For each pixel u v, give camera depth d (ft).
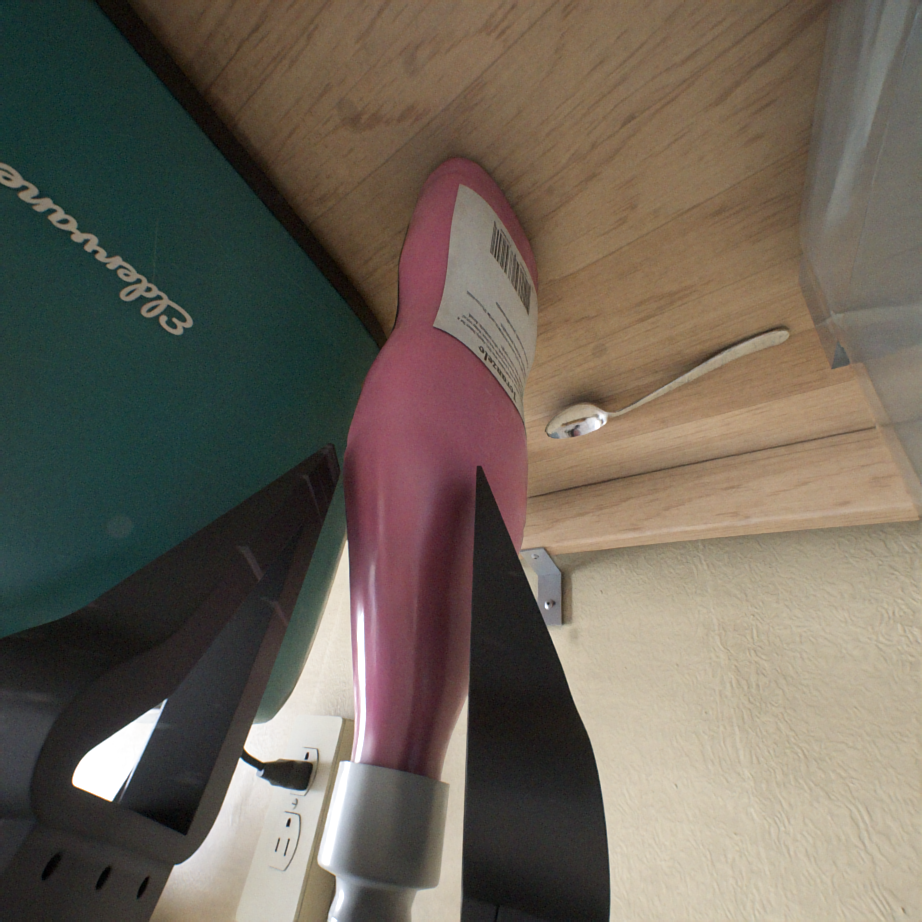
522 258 0.638
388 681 0.349
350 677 1.528
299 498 0.362
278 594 0.358
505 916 0.189
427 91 0.584
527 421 1.014
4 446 0.397
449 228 0.539
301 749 1.345
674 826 0.883
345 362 0.728
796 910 0.771
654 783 0.925
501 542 0.320
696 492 0.991
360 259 0.774
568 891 0.182
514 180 0.639
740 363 0.813
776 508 0.895
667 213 0.644
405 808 0.317
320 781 1.256
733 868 0.822
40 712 0.211
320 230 0.749
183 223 0.553
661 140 0.584
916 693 0.808
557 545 1.129
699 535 0.974
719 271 0.695
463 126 0.603
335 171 0.676
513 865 0.183
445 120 0.602
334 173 0.678
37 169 0.456
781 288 0.705
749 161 0.592
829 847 0.781
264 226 0.649
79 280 0.459
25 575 0.394
